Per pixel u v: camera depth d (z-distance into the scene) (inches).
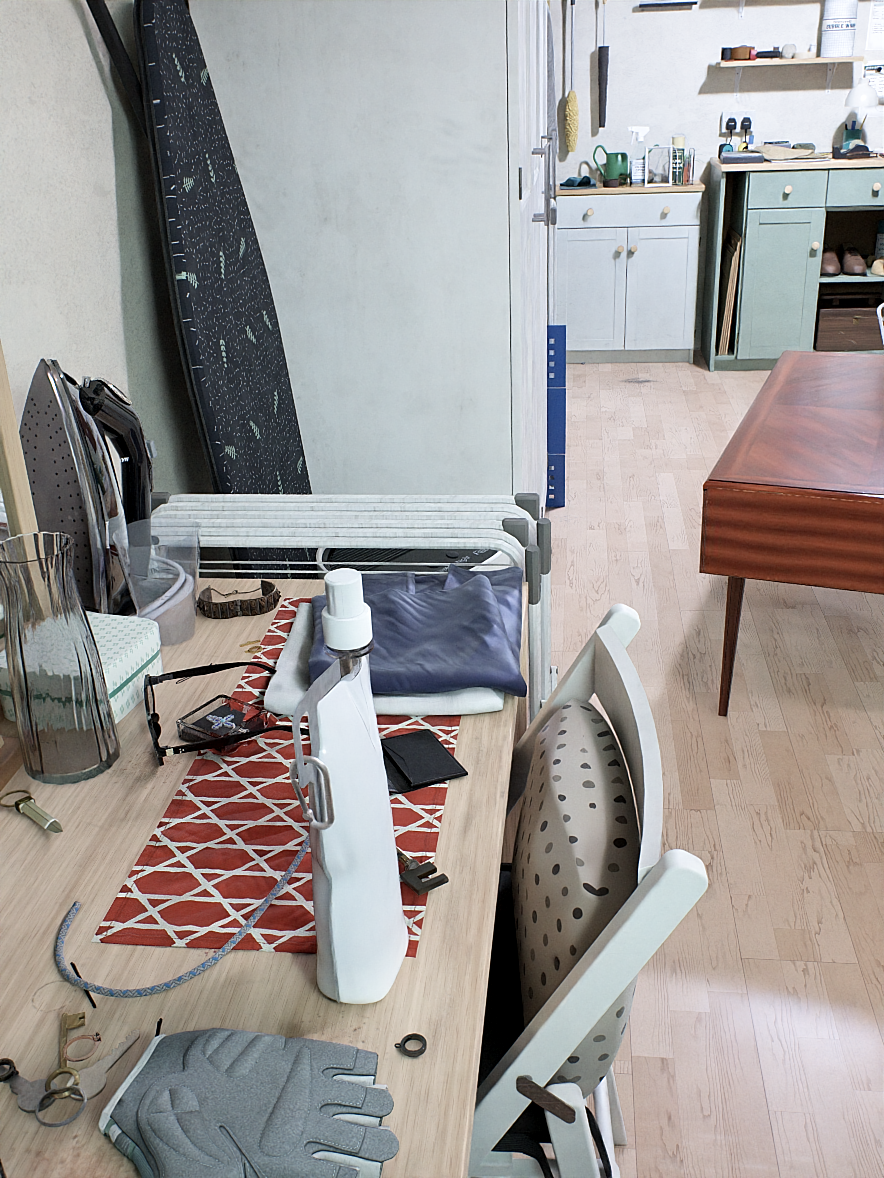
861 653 107.06
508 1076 35.05
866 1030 65.51
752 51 197.20
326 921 27.01
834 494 84.53
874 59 200.28
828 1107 60.79
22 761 39.23
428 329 78.00
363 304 77.79
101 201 60.58
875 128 204.78
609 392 196.91
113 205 62.14
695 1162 58.05
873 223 210.37
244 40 71.73
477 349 78.19
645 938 32.59
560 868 37.08
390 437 81.52
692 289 207.30
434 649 43.73
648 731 39.22
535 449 112.91
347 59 71.51
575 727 43.57
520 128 73.35
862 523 84.46
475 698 40.90
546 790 40.38
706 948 72.08
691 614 116.03
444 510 56.88
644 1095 61.95
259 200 75.69
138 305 65.83
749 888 77.17
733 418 179.62
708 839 82.22
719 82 204.53
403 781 37.31
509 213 74.37
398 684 41.14
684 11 200.50
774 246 196.18
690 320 209.62
